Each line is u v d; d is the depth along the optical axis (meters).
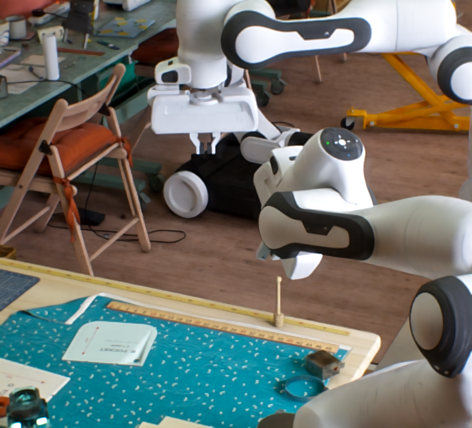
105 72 4.549
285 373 2.148
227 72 2.097
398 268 1.525
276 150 1.856
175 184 4.861
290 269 1.869
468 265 1.407
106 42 4.695
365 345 2.231
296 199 1.673
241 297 4.262
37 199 5.100
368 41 2.000
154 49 5.281
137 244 4.676
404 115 5.638
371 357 2.215
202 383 2.123
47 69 4.248
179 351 2.225
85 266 4.208
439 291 1.342
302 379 2.122
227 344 2.245
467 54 2.001
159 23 4.933
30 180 4.147
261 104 6.121
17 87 4.201
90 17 4.339
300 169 1.747
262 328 2.296
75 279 2.500
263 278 4.391
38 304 2.405
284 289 4.310
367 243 1.521
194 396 2.086
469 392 1.390
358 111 5.737
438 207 1.457
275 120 5.931
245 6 2.000
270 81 6.261
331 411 1.579
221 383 2.122
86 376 2.153
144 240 4.586
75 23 4.335
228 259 4.540
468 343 1.331
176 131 2.131
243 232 4.755
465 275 1.382
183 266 4.494
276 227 1.663
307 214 1.612
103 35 4.772
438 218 1.439
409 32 2.021
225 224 4.828
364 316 4.118
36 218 4.615
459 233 1.405
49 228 4.830
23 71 4.370
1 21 4.691
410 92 6.277
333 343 2.239
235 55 1.962
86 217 4.628
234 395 2.086
